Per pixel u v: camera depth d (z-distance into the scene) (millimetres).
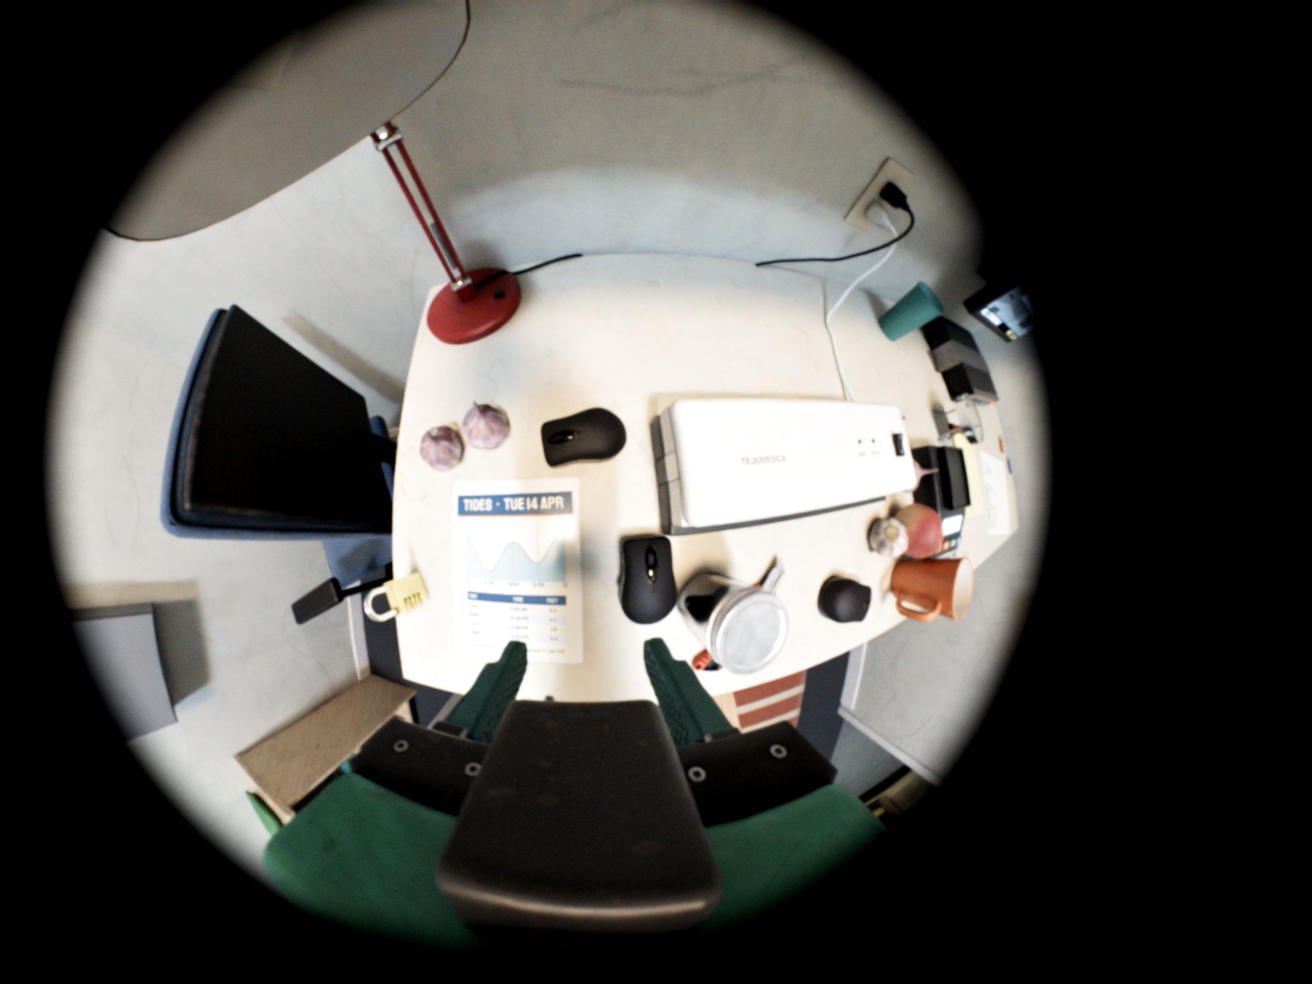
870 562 178
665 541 221
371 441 490
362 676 895
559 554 251
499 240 307
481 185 216
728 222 239
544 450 257
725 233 259
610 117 134
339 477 361
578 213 266
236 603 445
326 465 339
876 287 224
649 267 315
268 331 272
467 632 247
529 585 249
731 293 286
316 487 297
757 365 259
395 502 298
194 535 114
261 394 238
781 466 161
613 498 258
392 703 773
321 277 291
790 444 163
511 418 295
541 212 264
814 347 249
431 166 178
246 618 464
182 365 303
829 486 148
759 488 162
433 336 346
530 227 288
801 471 156
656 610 198
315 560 835
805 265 262
